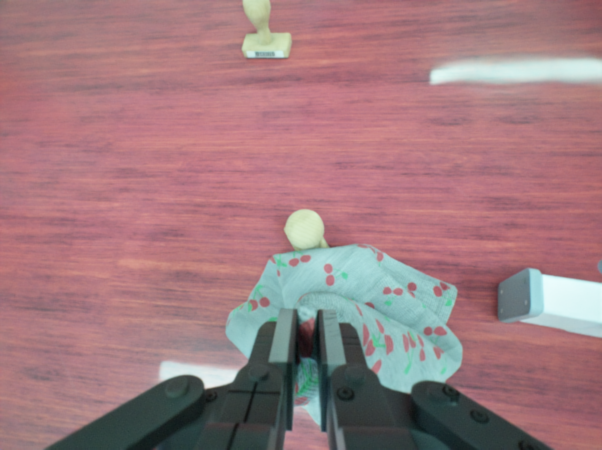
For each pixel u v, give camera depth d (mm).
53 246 358
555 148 318
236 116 390
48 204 380
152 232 347
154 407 67
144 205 361
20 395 301
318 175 344
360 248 259
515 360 257
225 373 283
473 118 344
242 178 356
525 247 288
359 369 78
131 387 290
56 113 436
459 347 237
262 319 279
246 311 281
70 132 419
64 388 298
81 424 284
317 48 414
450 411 67
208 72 425
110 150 398
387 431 55
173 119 403
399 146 344
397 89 372
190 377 77
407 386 196
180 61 440
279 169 354
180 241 338
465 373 258
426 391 73
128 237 349
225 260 323
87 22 502
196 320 304
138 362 297
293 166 353
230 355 288
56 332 320
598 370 247
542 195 303
